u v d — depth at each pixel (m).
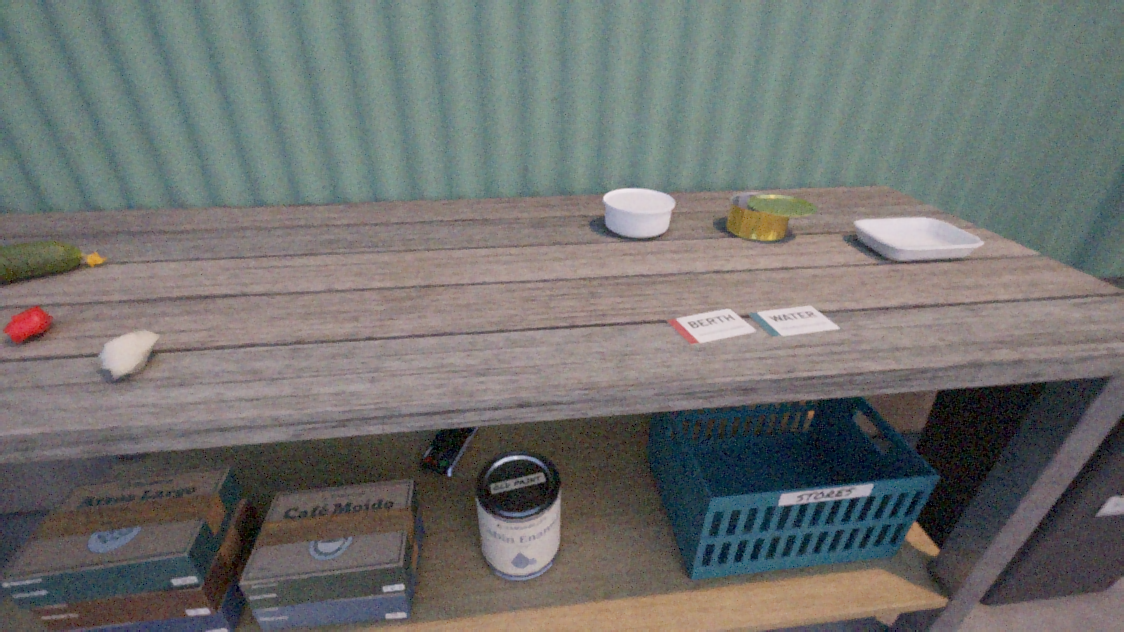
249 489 1.076
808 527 0.872
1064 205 1.222
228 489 0.849
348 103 0.935
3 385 0.508
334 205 0.978
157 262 0.755
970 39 1.009
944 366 0.553
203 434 0.480
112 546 0.733
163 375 0.524
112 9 0.811
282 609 0.807
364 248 0.804
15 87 0.858
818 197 1.040
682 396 0.529
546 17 0.897
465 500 1.056
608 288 0.694
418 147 0.974
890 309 0.652
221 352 0.559
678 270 0.744
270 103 0.914
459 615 0.856
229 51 0.861
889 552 0.943
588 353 0.562
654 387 0.518
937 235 0.843
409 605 0.847
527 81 0.941
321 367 0.537
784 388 0.541
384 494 0.899
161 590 0.748
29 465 1.229
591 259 0.774
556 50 0.929
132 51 0.845
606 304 0.656
